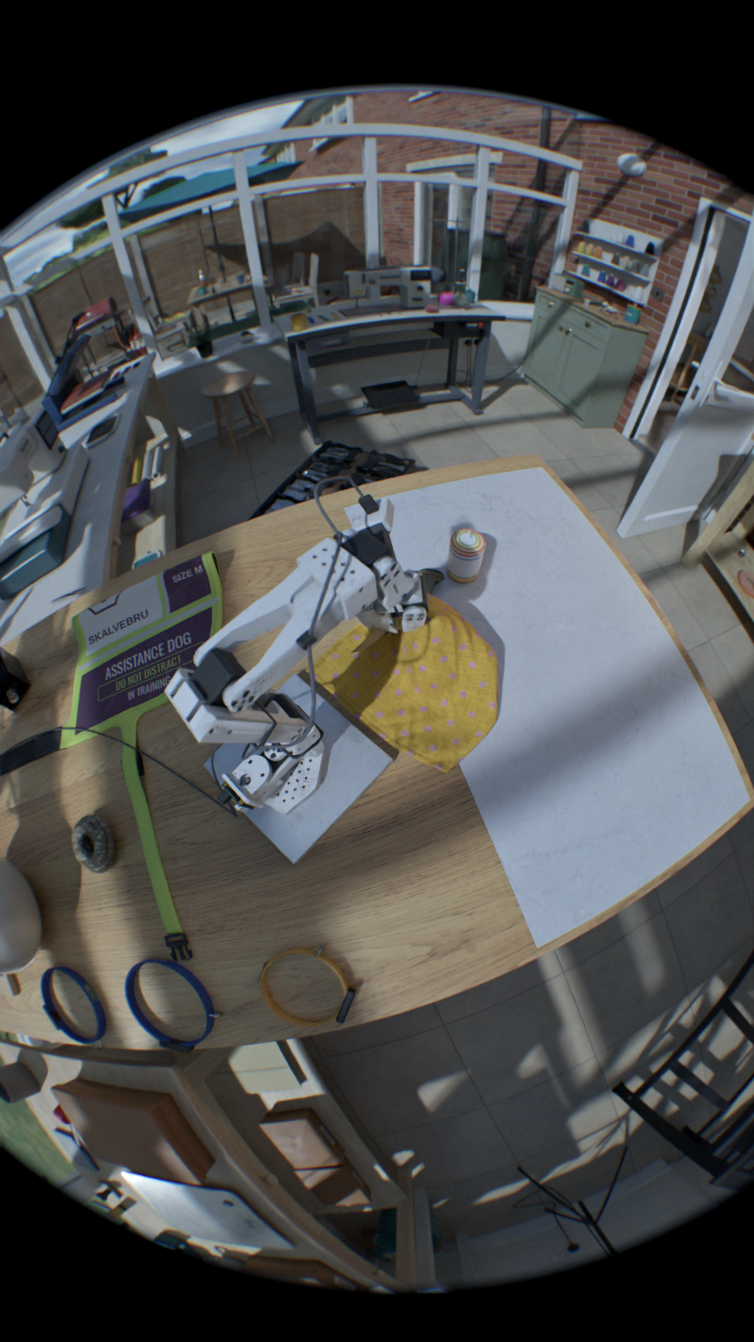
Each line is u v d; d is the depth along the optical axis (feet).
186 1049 1.063
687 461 4.481
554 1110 2.793
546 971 3.648
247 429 7.262
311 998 1.268
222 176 3.423
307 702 1.687
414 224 8.471
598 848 1.491
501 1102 2.926
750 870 3.887
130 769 1.564
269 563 2.039
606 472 6.712
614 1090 2.789
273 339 5.650
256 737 1.006
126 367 4.481
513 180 3.789
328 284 12.467
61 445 2.751
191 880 1.440
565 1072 3.051
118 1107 0.763
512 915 1.403
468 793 1.596
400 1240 0.989
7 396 9.026
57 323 7.666
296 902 1.426
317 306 9.550
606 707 1.728
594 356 5.672
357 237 10.224
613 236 3.541
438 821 1.554
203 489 6.489
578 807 1.561
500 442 6.930
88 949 1.259
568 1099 2.852
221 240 8.210
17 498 2.222
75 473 2.837
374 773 1.576
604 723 1.699
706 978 3.357
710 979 3.339
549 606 1.930
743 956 3.388
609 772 1.614
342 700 1.743
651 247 3.028
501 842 1.516
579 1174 2.104
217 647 0.871
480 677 1.656
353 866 1.486
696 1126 2.119
